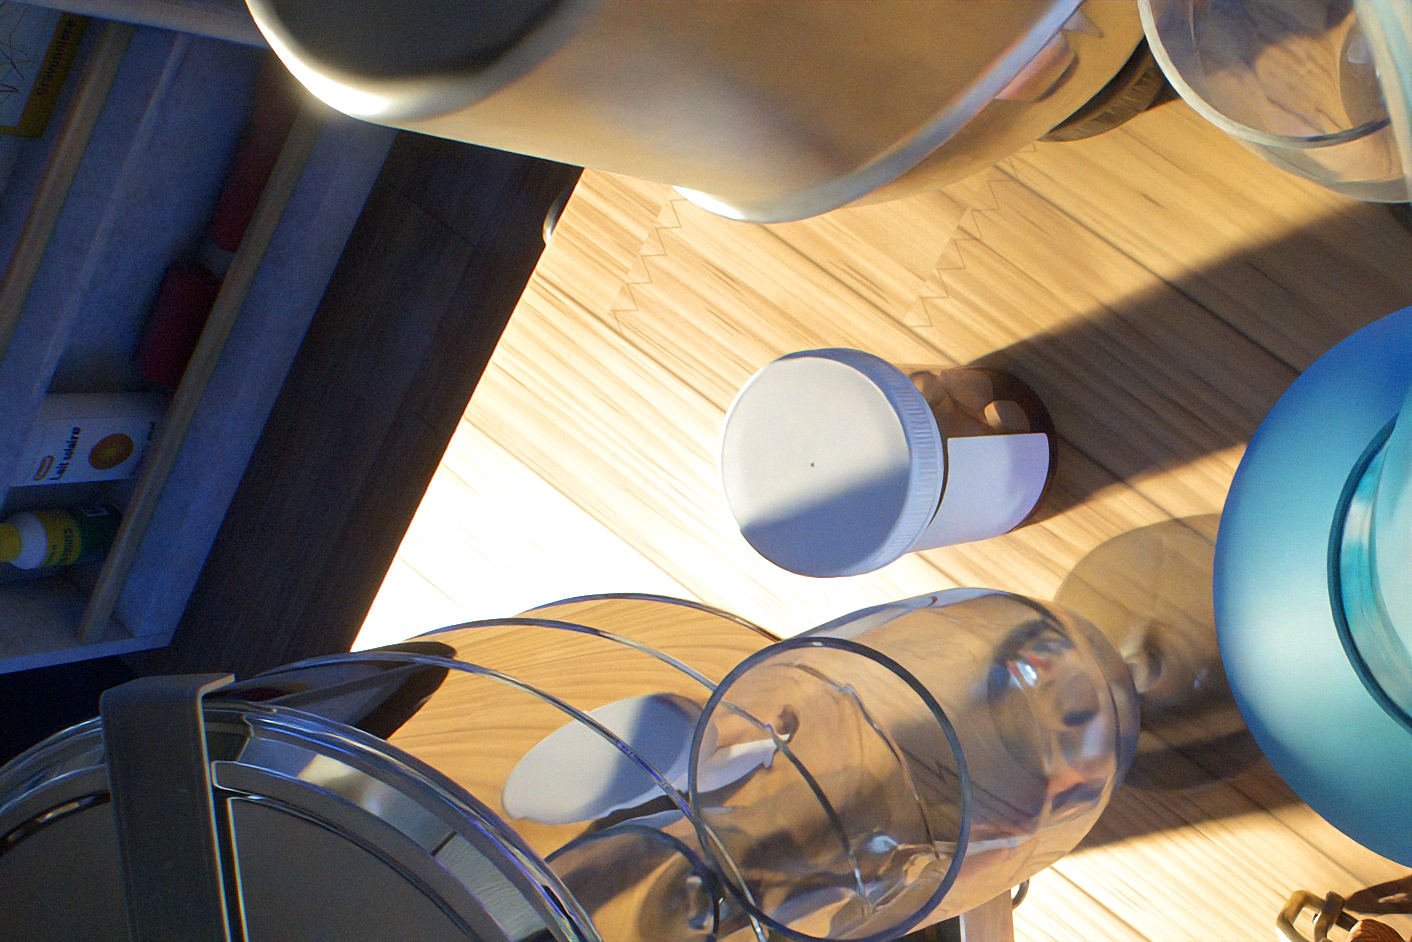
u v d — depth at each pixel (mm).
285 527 1592
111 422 1485
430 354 1523
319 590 1592
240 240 1484
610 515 531
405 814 286
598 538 533
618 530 531
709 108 325
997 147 413
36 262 1273
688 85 314
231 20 1179
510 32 278
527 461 536
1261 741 198
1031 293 485
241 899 290
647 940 304
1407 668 166
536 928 288
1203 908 498
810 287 502
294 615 1604
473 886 285
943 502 432
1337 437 186
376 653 344
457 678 334
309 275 1516
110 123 1284
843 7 321
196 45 1390
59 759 295
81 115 1229
